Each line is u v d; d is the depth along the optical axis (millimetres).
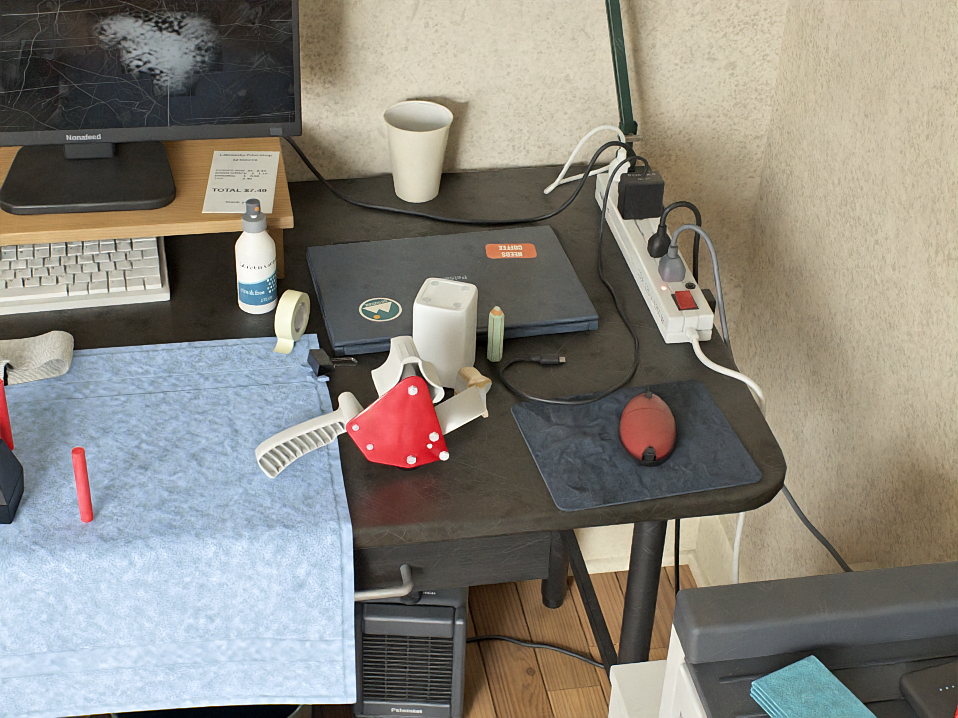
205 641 1572
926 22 1719
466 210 2055
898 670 1370
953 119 1676
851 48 1917
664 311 1818
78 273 1865
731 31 2114
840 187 1981
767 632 1361
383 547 1574
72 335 1794
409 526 1555
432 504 1580
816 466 2129
